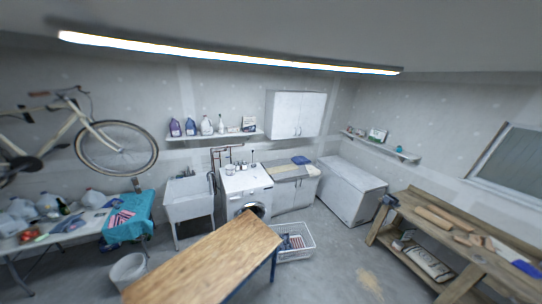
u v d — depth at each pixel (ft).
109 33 2.581
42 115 5.604
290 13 1.325
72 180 6.650
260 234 5.939
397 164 8.740
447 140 6.984
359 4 1.104
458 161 6.777
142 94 6.327
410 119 8.023
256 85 7.833
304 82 8.754
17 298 6.063
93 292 6.256
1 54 4.841
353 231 9.374
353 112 10.735
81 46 5.292
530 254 5.614
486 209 6.312
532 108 5.314
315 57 4.098
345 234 9.152
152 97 6.481
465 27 1.477
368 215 9.595
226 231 5.958
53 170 6.304
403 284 7.177
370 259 8.011
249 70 7.434
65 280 6.557
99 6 1.615
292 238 8.578
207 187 8.637
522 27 1.449
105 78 5.776
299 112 8.177
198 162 8.324
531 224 5.565
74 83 5.561
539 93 5.198
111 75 5.800
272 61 3.734
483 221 6.363
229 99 7.619
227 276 4.684
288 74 8.225
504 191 6.042
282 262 7.532
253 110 8.296
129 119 6.499
